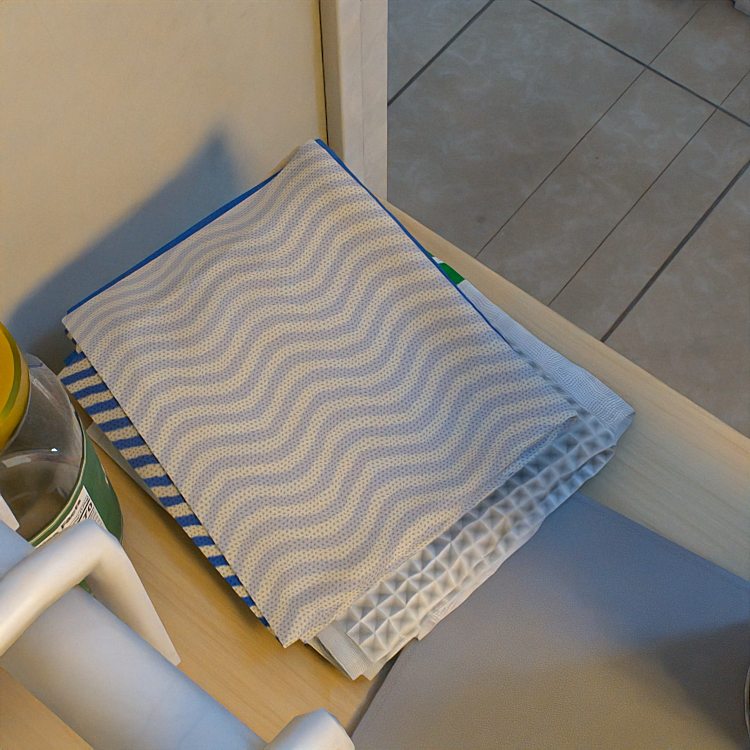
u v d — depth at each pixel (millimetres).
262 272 635
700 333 1698
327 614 558
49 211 678
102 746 69
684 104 1870
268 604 564
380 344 615
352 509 577
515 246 1761
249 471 586
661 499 604
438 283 617
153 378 609
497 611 576
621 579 583
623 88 1884
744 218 1780
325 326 620
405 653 568
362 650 556
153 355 615
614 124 1855
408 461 587
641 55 1912
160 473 591
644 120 1858
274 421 597
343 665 554
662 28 1936
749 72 1896
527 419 585
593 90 1883
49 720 560
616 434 617
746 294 1724
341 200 645
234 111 772
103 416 606
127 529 599
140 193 740
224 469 587
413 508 573
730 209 1787
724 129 1849
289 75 801
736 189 1802
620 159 1826
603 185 1806
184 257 657
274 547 572
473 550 569
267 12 739
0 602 67
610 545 590
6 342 455
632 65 1904
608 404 616
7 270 677
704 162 1823
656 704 557
